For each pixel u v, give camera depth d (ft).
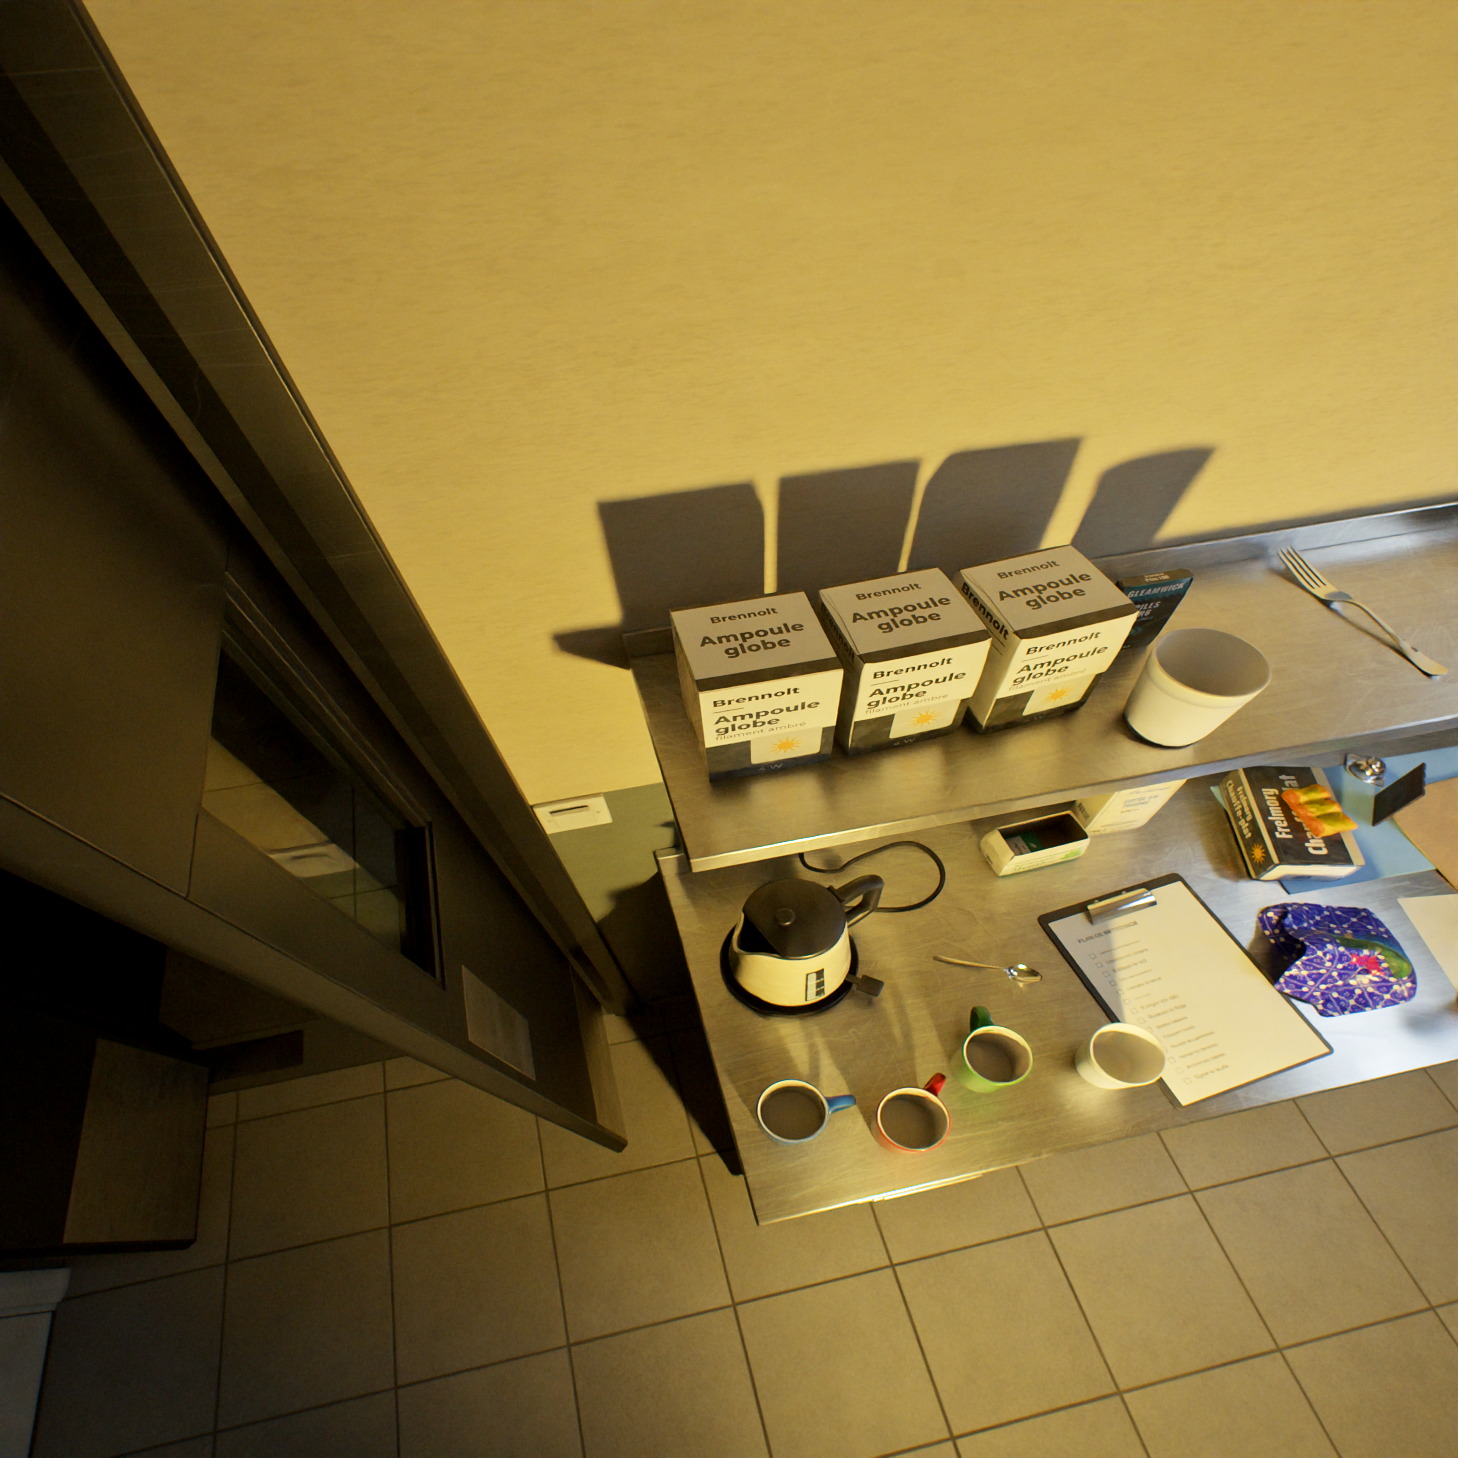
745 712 2.106
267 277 1.524
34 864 1.155
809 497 2.270
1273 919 4.038
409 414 1.816
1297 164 1.739
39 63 1.178
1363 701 2.528
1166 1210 5.762
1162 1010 3.791
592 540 2.244
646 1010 6.684
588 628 2.553
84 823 1.197
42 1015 4.938
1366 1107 6.139
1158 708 2.297
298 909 1.801
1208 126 1.635
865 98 1.472
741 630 2.112
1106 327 1.992
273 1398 5.230
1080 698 2.457
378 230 1.495
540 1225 5.781
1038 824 4.303
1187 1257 5.592
